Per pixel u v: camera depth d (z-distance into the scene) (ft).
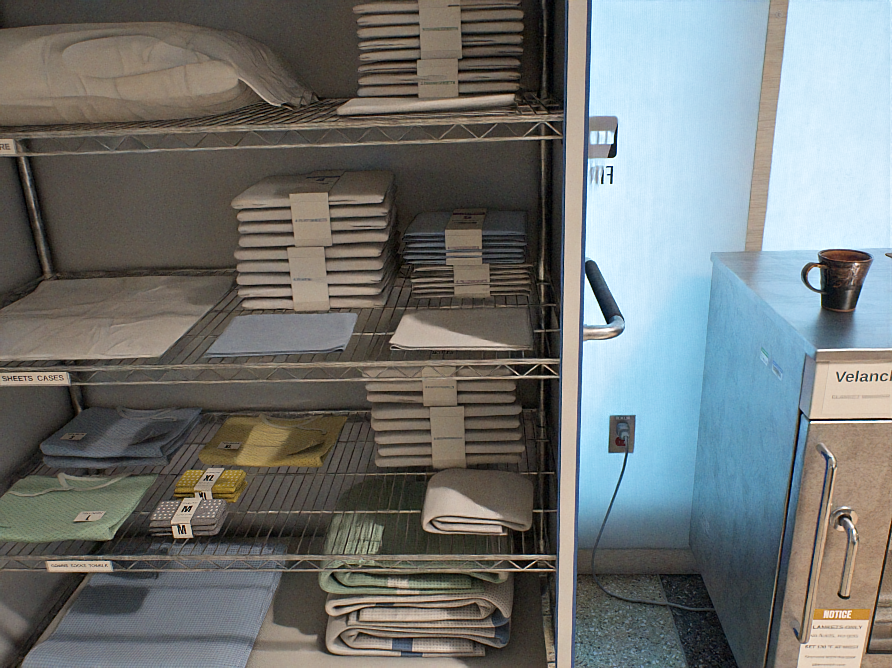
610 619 6.698
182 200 5.900
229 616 5.775
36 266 6.041
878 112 5.727
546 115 3.629
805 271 4.491
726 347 5.635
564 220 3.763
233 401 6.488
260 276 4.944
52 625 5.915
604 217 6.104
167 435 5.718
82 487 5.377
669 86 5.734
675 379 6.563
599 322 6.417
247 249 4.901
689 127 5.830
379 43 4.408
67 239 6.049
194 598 5.997
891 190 5.922
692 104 5.770
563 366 4.030
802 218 6.029
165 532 4.826
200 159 5.782
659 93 5.755
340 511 5.055
